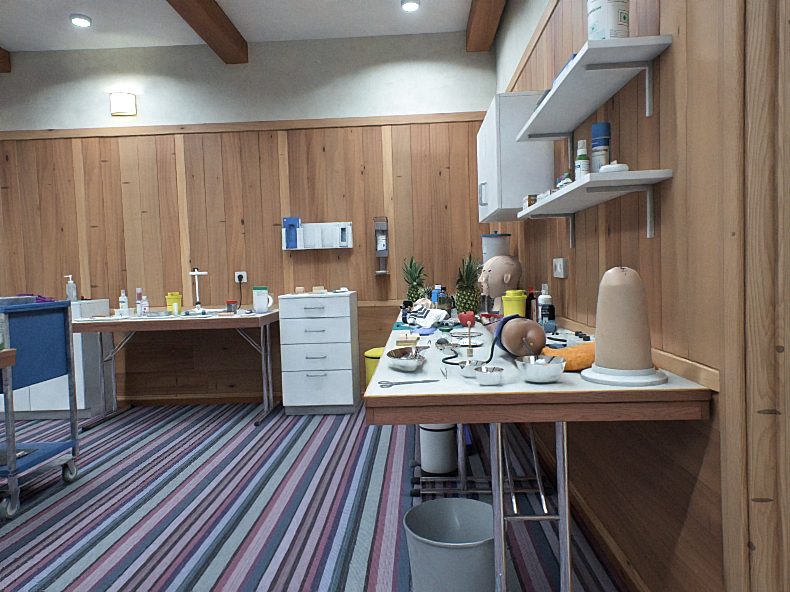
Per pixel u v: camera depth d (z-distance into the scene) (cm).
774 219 106.4
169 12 379.5
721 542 120.9
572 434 237.1
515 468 279.6
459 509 170.8
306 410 398.6
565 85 164.1
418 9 385.6
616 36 145.9
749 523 110.3
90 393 413.6
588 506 215.6
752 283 107.2
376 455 305.9
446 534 170.6
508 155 253.6
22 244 445.1
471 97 424.9
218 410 420.7
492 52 422.8
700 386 122.4
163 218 439.2
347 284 435.1
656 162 146.1
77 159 440.1
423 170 428.8
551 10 247.7
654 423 152.8
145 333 443.8
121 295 427.3
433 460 267.7
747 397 109.1
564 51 231.2
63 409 407.4
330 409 397.8
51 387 407.1
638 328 126.8
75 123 439.0
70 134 438.7
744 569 110.7
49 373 268.7
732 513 113.2
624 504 178.3
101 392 398.4
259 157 434.0
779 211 105.2
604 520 199.0
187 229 438.8
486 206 296.0
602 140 167.8
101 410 399.6
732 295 110.0
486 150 288.9
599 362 131.6
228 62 427.8
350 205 432.4
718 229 114.3
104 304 434.9
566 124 209.9
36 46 429.8
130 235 440.9
